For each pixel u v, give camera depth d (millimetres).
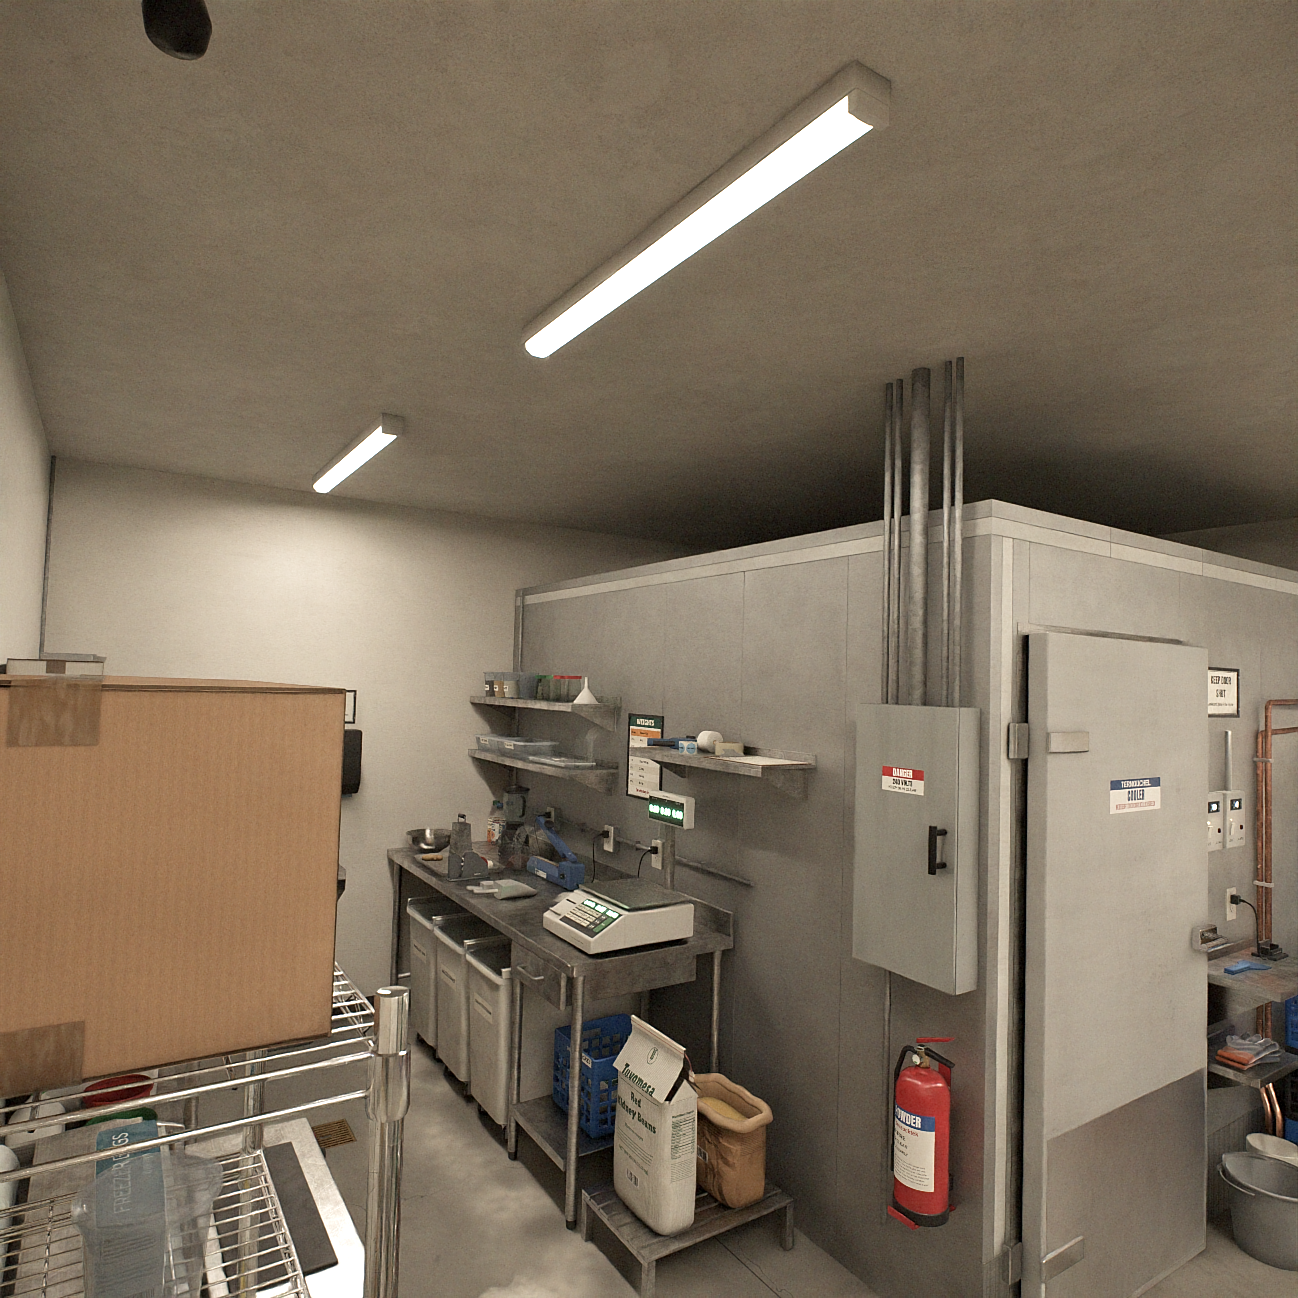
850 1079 2687
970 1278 2291
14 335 2335
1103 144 1462
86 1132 1457
